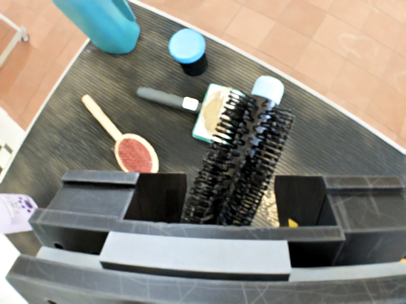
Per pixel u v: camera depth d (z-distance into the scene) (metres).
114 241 0.059
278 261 0.053
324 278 0.054
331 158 0.441
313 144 0.449
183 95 0.500
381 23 1.250
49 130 0.537
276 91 0.153
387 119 1.175
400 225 0.060
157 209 0.102
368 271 0.053
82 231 0.063
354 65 1.242
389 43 1.227
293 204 0.112
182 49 0.428
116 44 0.494
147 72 0.520
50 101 0.549
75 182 0.081
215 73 0.497
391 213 0.064
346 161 0.436
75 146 0.520
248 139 0.154
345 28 1.278
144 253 0.056
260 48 1.332
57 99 0.546
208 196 0.162
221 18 1.394
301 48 1.299
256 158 0.155
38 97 1.508
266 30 1.343
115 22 0.453
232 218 0.149
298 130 0.457
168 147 0.489
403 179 0.413
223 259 0.054
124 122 0.511
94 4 0.393
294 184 0.112
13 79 1.572
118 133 0.494
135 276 0.052
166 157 0.487
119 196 0.077
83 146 0.517
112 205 0.074
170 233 0.061
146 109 0.508
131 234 0.061
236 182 0.156
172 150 0.487
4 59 1.504
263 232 0.059
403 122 1.159
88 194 0.078
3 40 1.657
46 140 0.535
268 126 0.147
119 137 0.490
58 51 1.539
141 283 0.050
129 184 0.078
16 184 0.532
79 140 0.521
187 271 0.053
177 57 0.426
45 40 1.576
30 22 1.633
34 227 0.065
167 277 0.051
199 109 0.471
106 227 0.063
